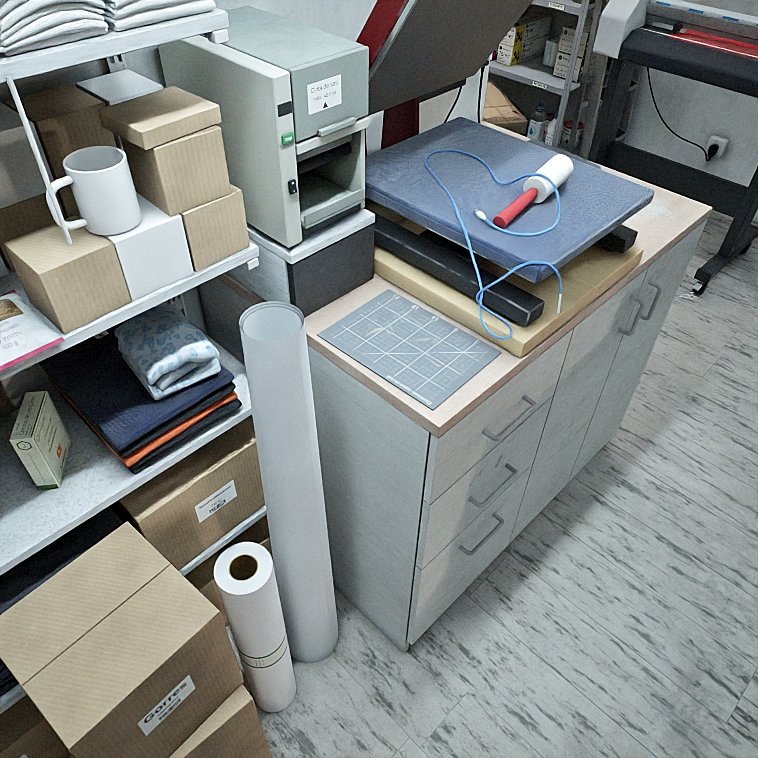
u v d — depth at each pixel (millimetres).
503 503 1563
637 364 1851
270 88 932
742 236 2836
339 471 1404
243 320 971
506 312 1157
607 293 1311
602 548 1926
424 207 1187
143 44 777
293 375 982
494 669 1665
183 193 938
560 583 1842
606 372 1638
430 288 1242
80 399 1164
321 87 991
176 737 1135
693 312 2762
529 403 1253
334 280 1235
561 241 1111
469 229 1135
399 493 1251
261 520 1685
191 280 1015
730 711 1601
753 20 2423
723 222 3309
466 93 1822
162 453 1186
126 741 1004
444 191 1232
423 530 1260
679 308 2781
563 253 1087
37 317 908
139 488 1285
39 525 1088
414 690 1624
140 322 1165
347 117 1063
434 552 1361
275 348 933
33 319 899
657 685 1643
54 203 790
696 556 1912
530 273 1066
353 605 1784
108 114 887
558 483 1900
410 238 1283
